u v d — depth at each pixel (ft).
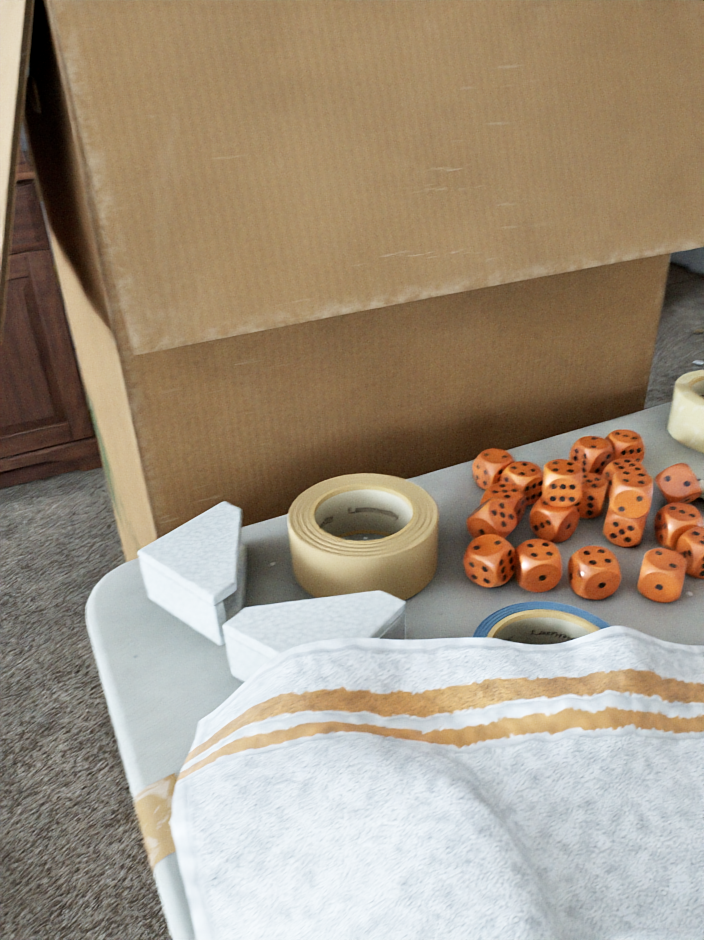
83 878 3.754
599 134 2.096
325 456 2.425
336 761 1.224
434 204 1.920
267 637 1.534
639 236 2.197
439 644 1.523
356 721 1.358
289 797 1.178
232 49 1.670
